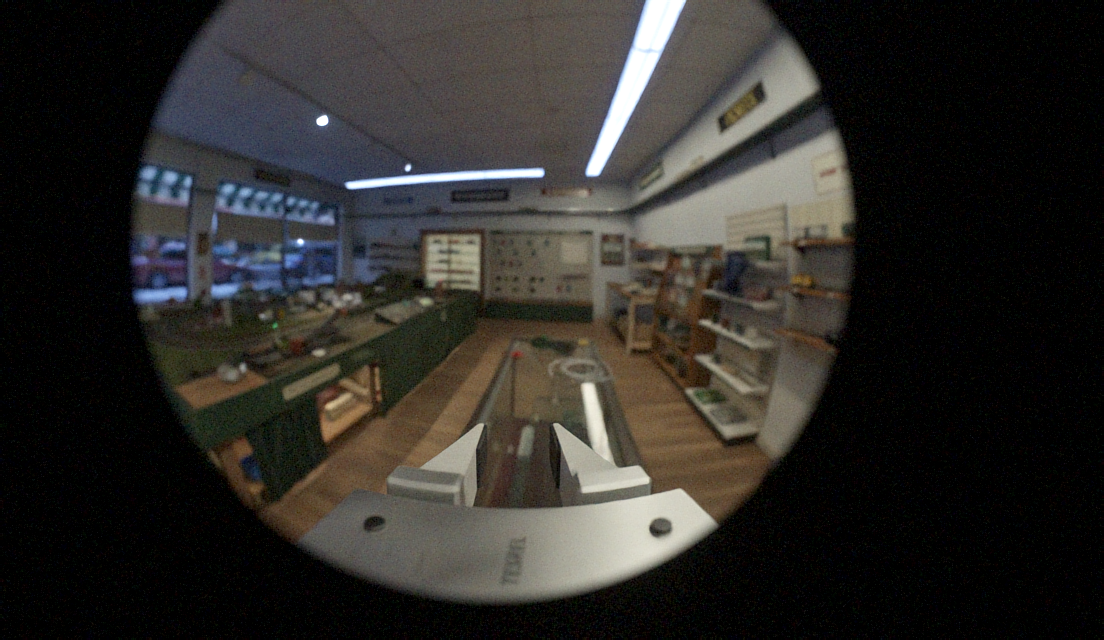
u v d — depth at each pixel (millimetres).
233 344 1397
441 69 2229
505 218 6399
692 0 1163
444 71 2262
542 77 2336
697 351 2253
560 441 113
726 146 2090
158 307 2450
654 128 3146
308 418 1312
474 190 6588
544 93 2617
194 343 1257
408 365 2517
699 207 2740
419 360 2748
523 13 1555
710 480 1118
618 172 5226
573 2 1412
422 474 77
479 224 6531
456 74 2315
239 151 3595
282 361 1354
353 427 1859
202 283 3272
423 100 2772
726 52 1528
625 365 3242
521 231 6261
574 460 92
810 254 1127
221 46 1360
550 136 3717
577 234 5984
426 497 69
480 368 3307
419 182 6478
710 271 2265
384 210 7133
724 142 2115
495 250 6389
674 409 2063
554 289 6059
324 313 2578
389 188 7071
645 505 53
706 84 2019
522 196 6331
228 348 1332
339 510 52
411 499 63
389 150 4276
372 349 1984
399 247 6793
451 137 3824
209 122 2460
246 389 951
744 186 1871
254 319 1808
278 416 1101
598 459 90
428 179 5919
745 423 1444
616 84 2322
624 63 1988
